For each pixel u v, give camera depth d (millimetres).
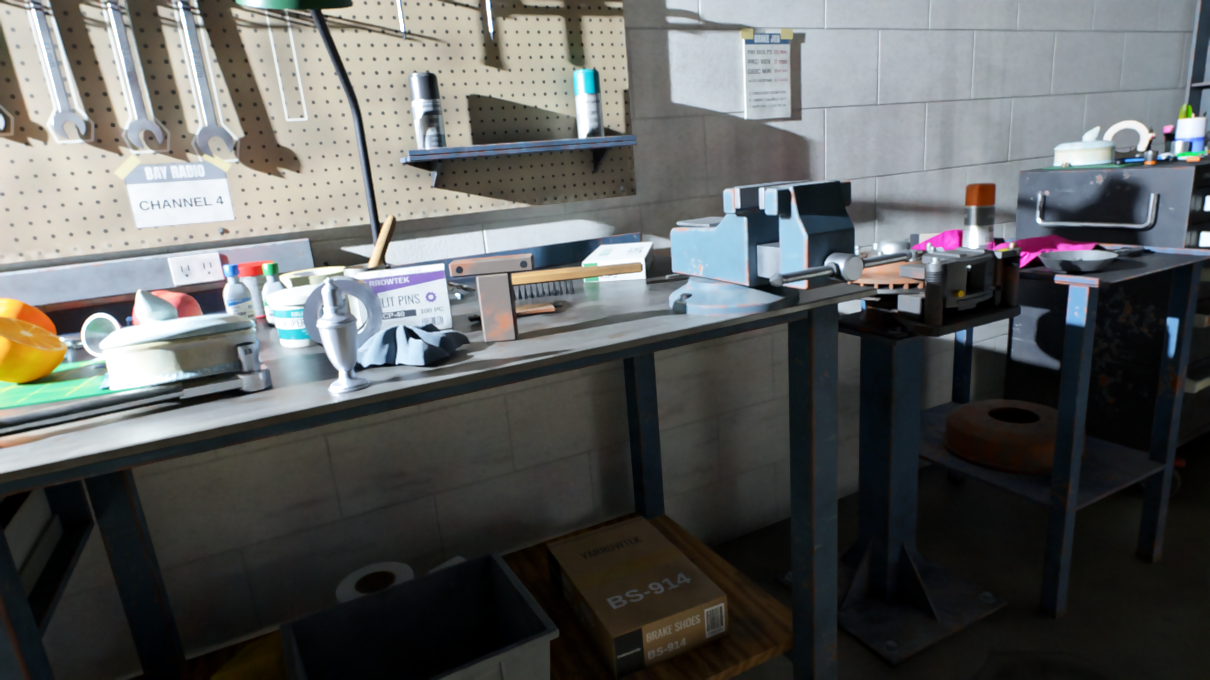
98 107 1186
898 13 1977
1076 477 1546
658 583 1363
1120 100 2538
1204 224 1873
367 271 1140
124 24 1180
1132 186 1916
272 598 1501
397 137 1414
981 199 1636
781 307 984
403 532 1608
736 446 2021
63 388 875
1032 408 1903
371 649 1277
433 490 1621
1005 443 1748
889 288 1419
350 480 1528
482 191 1515
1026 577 1790
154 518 1367
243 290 1198
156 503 1363
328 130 1354
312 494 1496
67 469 685
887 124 2042
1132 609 1641
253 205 1321
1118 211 1958
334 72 1339
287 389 795
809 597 1232
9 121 1137
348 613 1249
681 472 1947
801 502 1201
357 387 769
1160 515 1769
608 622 1260
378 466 1550
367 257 1452
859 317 1622
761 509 2117
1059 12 2290
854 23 1913
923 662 1531
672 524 1755
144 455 713
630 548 1495
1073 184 2047
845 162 1997
